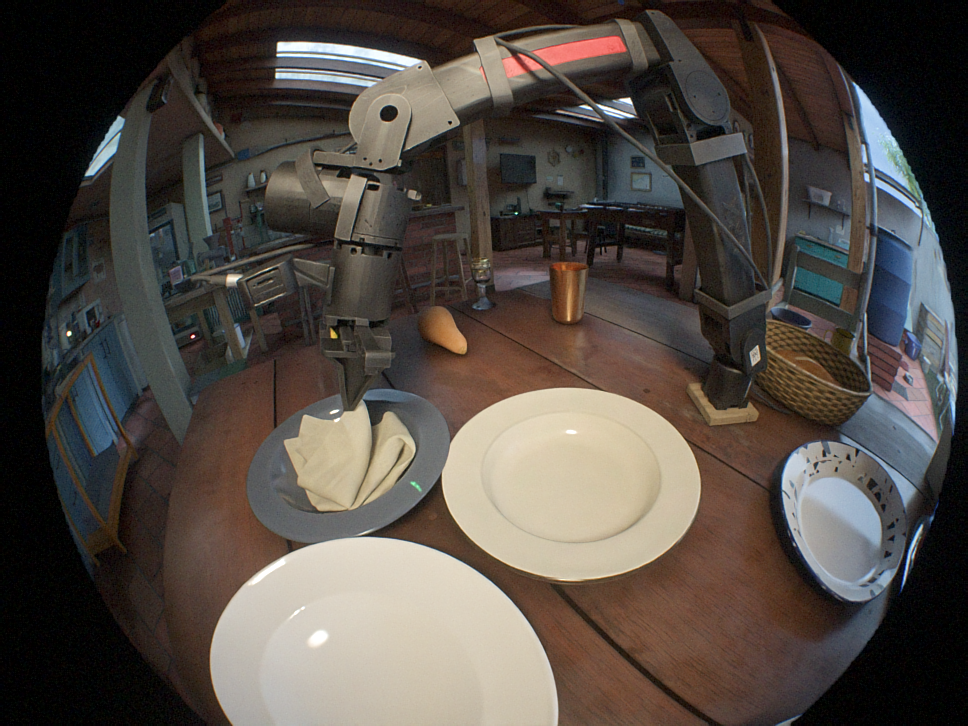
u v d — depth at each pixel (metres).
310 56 1.912
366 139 0.183
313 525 0.234
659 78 0.200
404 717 0.129
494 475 0.321
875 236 1.165
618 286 0.895
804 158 2.825
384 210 0.220
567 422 0.373
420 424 0.349
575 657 0.175
